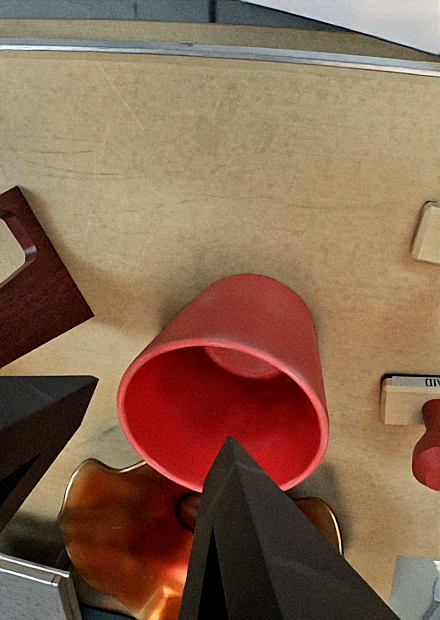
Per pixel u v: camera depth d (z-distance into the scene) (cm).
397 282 33.6
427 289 33.4
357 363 36.9
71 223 36.3
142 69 30.5
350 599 6.0
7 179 35.6
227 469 9.2
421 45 36.3
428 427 33.6
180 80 30.4
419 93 28.1
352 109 29.3
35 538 55.3
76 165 34.2
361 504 43.2
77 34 97.7
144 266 36.7
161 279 36.9
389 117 29.0
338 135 30.1
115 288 38.0
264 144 31.2
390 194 31.1
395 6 35.5
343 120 29.6
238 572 6.7
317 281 34.6
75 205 35.6
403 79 28.1
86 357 41.6
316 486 43.2
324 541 7.3
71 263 37.8
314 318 36.0
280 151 31.2
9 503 8.0
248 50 30.3
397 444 39.6
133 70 30.6
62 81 31.7
